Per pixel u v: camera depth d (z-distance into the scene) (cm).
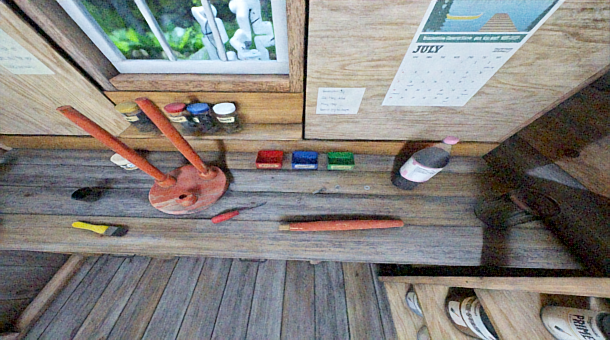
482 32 46.0
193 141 87.6
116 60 62.1
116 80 62.3
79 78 61.0
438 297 82.8
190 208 67.9
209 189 74.0
